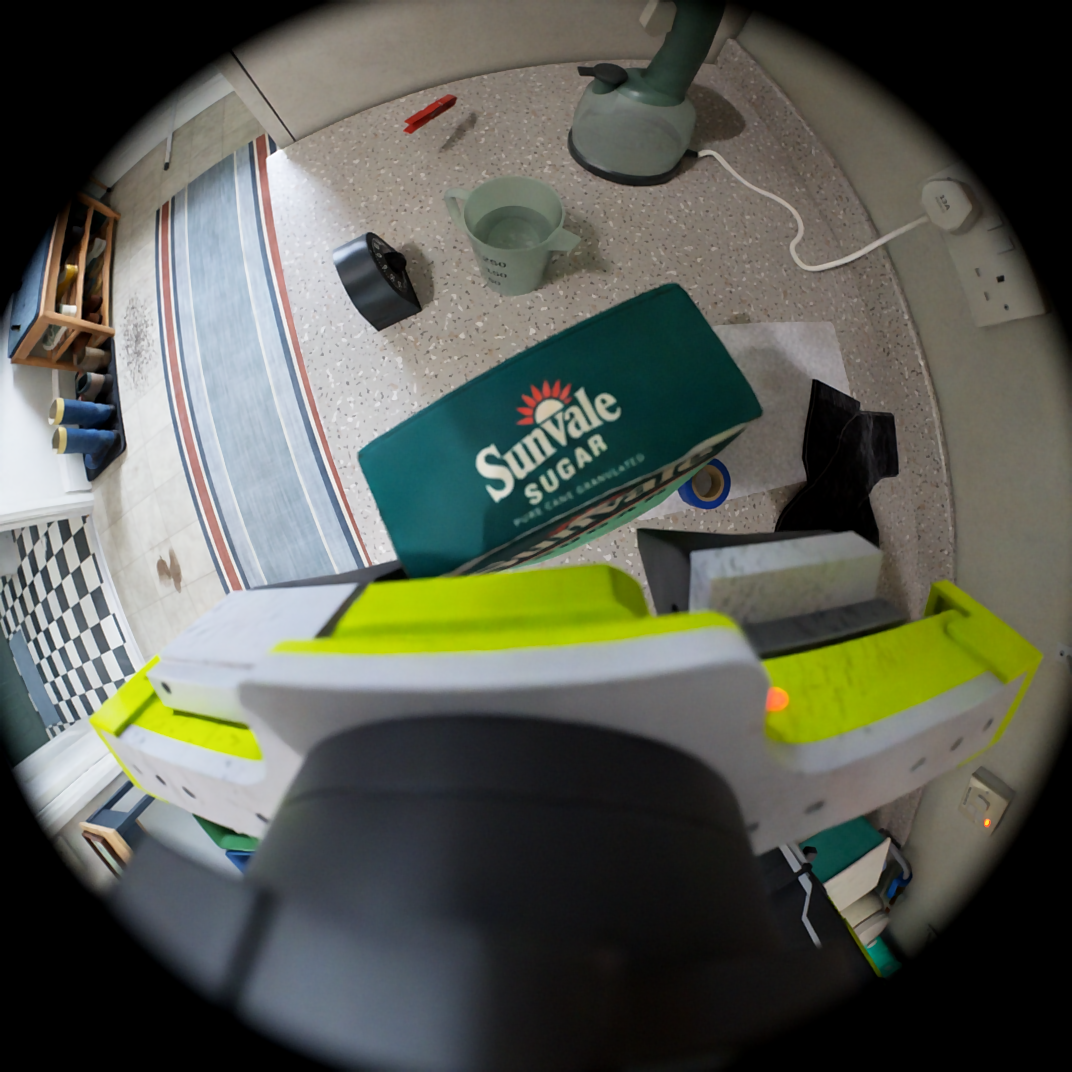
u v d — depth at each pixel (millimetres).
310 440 1195
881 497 373
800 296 336
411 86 270
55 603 1220
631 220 321
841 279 333
